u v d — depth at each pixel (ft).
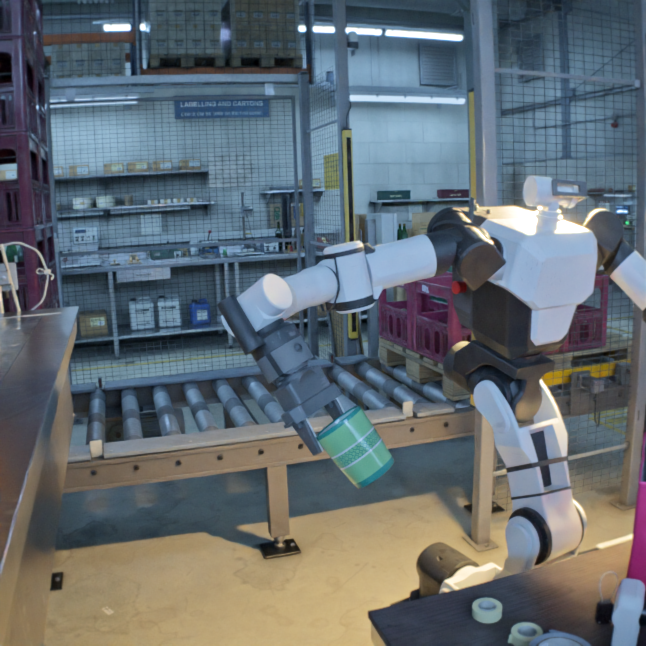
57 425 4.190
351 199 12.540
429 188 25.086
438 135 24.843
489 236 4.760
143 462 8.045
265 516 9.874
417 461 11.744
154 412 11.000
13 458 2.183
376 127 24.084
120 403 11.194
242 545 9.016
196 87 21.992
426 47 40.865
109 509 10.171
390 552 8.684
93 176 20.724
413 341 10.727
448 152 25.075
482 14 7.451
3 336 4.420
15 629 2.053
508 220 4.944
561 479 5.154
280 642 6.863
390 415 8.992
